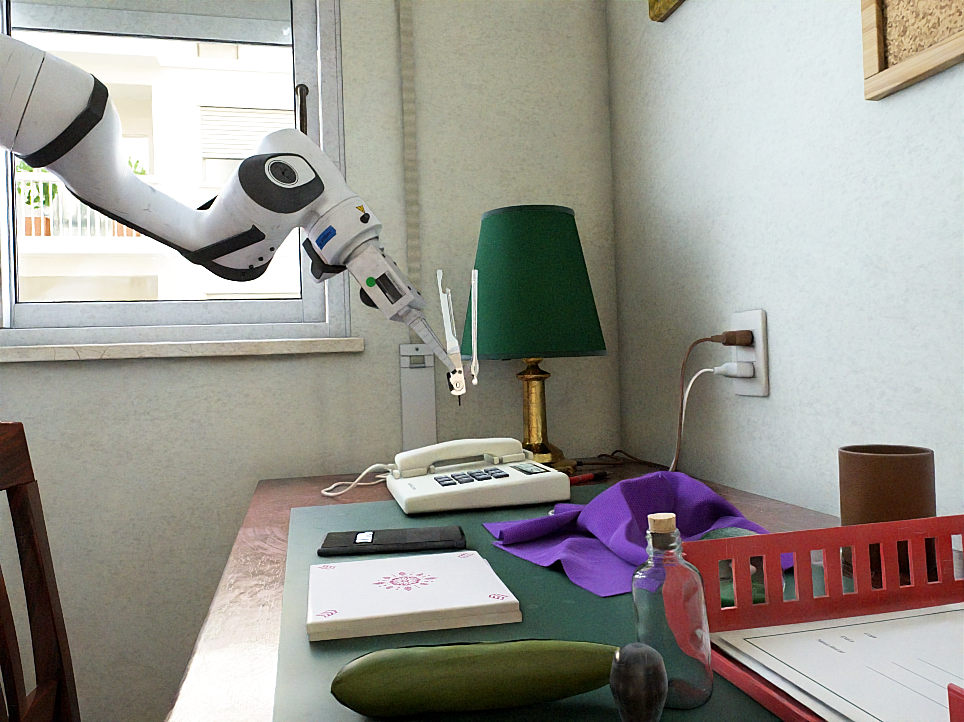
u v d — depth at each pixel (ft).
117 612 4.141
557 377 4.761
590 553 2.317
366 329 4.484
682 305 4.023
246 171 2.822
